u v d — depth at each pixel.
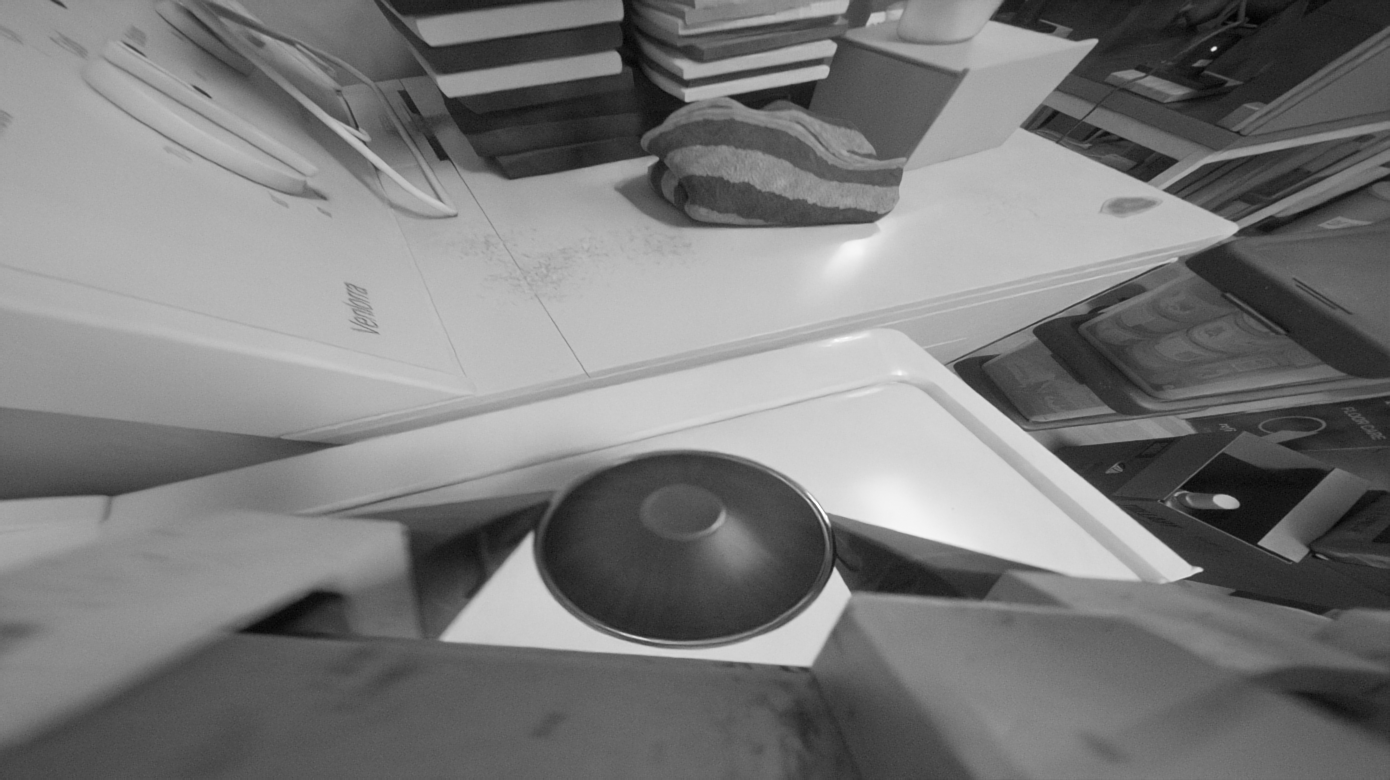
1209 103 0.685
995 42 0.224
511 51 0.207
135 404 0.121
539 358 0.198
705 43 0.209
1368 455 0.900
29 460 0.257
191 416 0.138
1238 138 0.637
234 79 0.219
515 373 0.194
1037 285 0.241
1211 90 0.685
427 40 0.192
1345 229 0.360
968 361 0.690
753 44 0.213
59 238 0.094
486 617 0.143
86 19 0.155
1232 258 0.353
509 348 0.202
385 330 0.172
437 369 0.184
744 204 0.220
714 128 0.196
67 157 0.109
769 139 0.197
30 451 0.260
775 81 0.237
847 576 0.074
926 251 0.231
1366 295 0.331
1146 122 0.711
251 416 0.149
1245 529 0.711
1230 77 0.730
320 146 0.250
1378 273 0.344
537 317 0.213
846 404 0.185
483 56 0.206
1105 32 0.848
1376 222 1.215
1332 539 0.610
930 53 0.219
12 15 0.127
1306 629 0.304
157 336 0.094
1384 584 0.572
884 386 0.191
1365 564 0.577
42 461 0.262
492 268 0.233
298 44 0.279
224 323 0.108
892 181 0.225
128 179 0.120
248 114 0.205
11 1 0.131
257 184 0.170
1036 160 0.274
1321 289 0.336
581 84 0.233
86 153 0.115
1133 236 0.232
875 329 0.210
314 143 0.246
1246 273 0.348
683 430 0.185
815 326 0.212
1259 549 0.623
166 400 0.123
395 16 0.218
